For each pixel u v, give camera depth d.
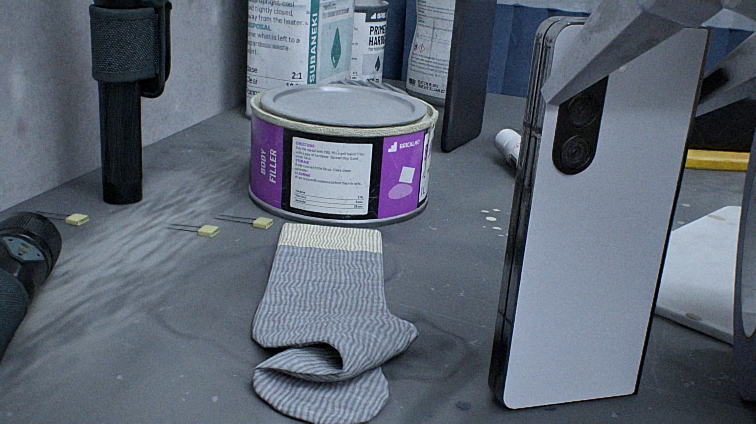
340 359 0.354
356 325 0.364
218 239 0.485
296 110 0.534
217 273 0.443
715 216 0.569
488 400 0.349
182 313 0.399
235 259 0.461
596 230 0.323
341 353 0.335
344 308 0.408
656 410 0.351
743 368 0.361
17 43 0.495
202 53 0.710
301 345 0.348
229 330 0.387
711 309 0.434
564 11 0.901
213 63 0.732
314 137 0.498
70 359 0.355
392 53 1.013
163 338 0.376
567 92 0.284
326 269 0.449
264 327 0.385
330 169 0.503
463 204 0.572
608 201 0.320
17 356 0.354
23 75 0.505
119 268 0.440
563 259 0.323
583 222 0.320
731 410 0.355
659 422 0.343
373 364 0.349
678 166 0.324
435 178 0.620
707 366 0.389
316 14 0.706
